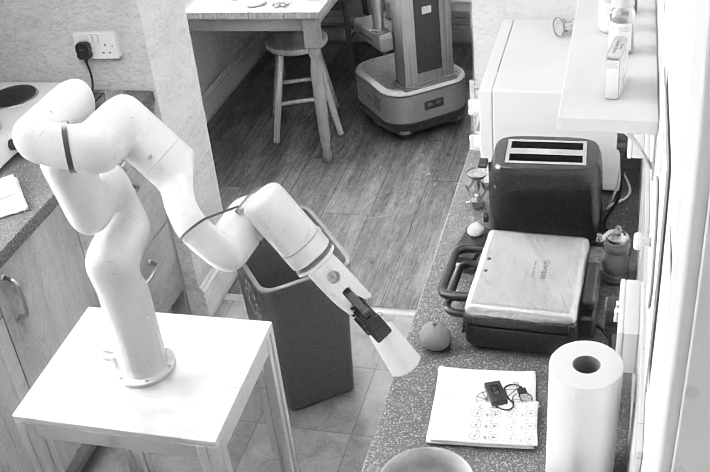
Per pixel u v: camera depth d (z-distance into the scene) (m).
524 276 1.842
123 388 1.854
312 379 3.022
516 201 2.054
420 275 3.613
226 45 5.082
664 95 1.159
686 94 0.824
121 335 1.799
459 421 1.663
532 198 2.040
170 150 1.529
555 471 1.512
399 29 4.252
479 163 2.102
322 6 4.001
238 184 4.320
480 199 2.243
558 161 2.055
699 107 0.534
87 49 2.924
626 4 1.552
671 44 1.139
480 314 1.786
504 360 1.804
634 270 1.997
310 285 2.829
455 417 1.672
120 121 1.490
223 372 1.868
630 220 2.154
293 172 4.362
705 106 0.530
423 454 1.541
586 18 1.756
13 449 2.460
